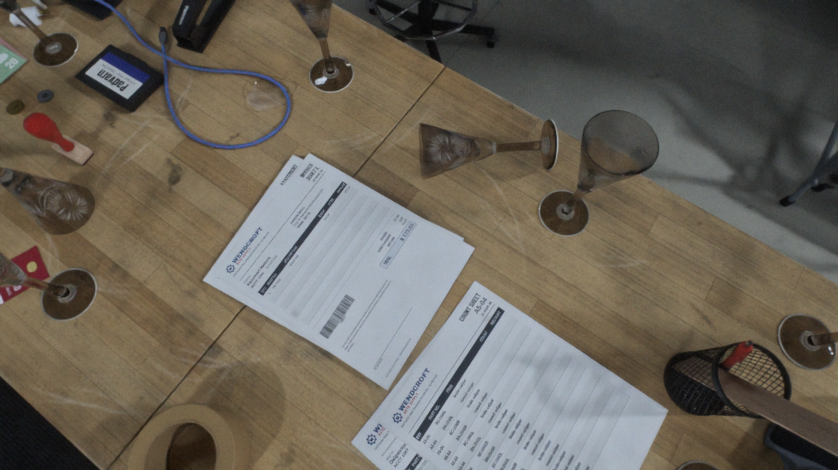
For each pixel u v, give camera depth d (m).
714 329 0.564
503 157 0.648
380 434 0.522
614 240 0.605
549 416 0.528
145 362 0.551
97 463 0.513
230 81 0.694
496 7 2.001
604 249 0.600
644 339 0.560
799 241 1.623
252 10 0.743
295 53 0.713
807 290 0.581
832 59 1.902
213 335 0.562
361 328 0.557
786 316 0.569
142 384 0.542
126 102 0.662
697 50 1.919
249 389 0.540
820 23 1.969
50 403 0.535
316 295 0.571
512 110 0.676
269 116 0.672
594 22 1.972
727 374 0.498
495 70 1.883
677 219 0.615
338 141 0.657
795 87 1.853
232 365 0.549
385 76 0.697
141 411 0.532
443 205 0.622
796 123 1.793
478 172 0.640
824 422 0.401
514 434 0.521
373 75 0.698
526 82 1.862
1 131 0.664
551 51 1.917
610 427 0.524
